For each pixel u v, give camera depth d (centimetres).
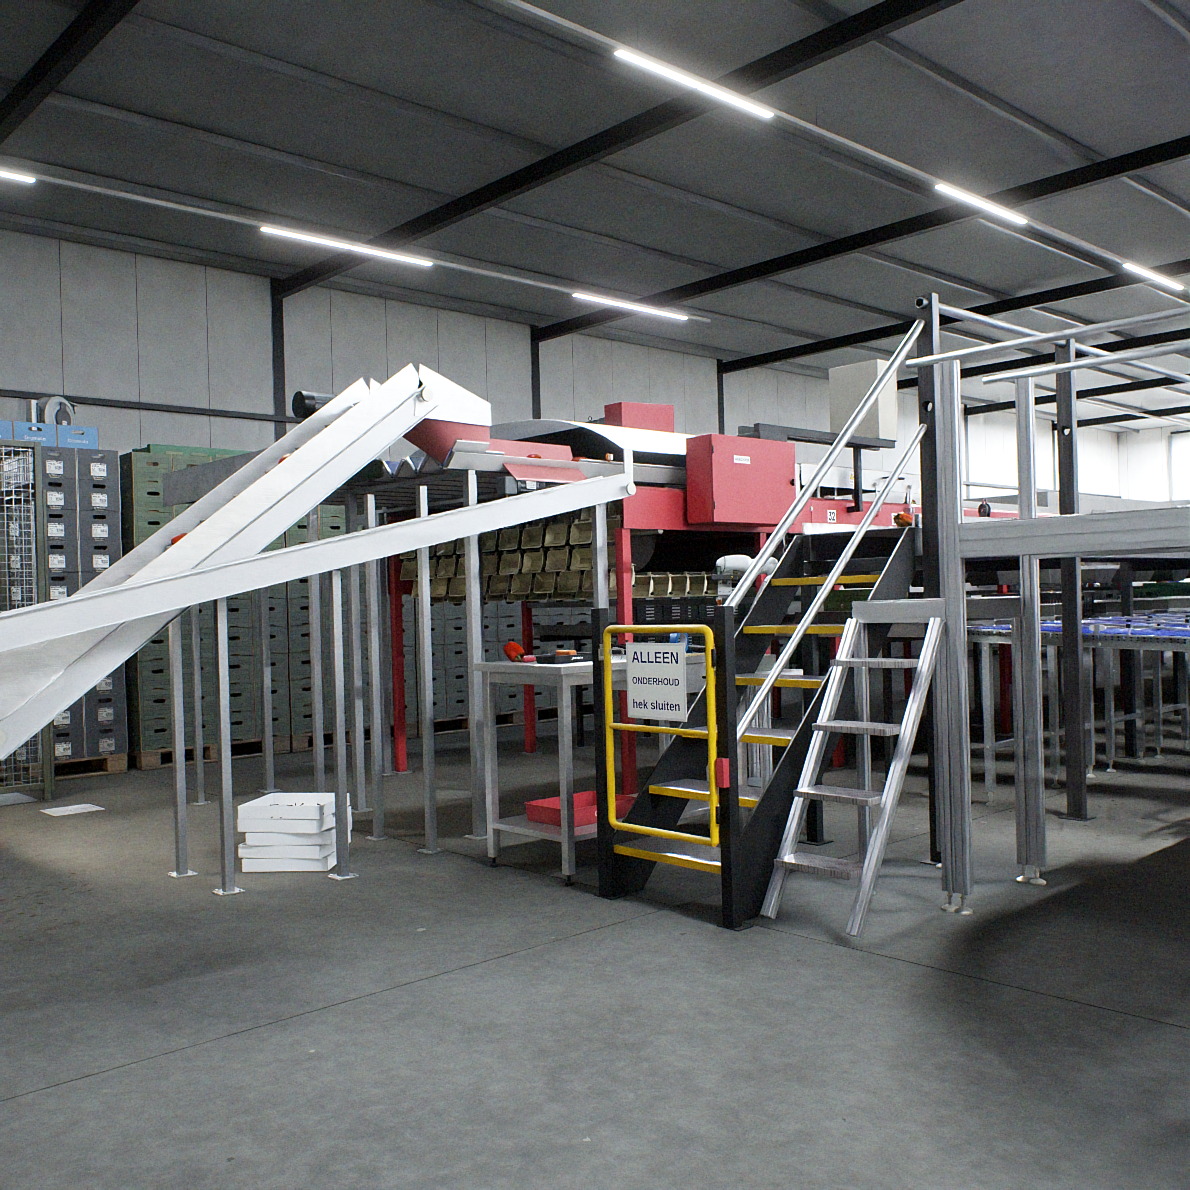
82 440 863.1
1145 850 504.9
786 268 1609.7
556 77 1066.9
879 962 362.6
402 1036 311.4
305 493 504.9
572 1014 324.6
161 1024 325.3
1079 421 3281.4
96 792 752.3
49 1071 293.7
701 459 648.3
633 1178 231.5
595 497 589.8
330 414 562.4
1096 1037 297.0
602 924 414.0
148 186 1309.5
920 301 491.0
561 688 470.7
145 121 1121.8
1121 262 1597.4
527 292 1806.9
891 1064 283.9
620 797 521.5
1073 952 366.8
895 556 482.5
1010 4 955.0
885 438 762.4
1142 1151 236.3
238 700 901.4
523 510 557.6
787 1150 241.3
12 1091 281.8
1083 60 1060.3
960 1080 273.4
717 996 335.9
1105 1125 248.2
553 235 1528.7
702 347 2219.7
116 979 366.4
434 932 409.7
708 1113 259.8
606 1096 270.2
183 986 357.8
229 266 1625.1
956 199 1430.2
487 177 1313.4
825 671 1731.6
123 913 446.9
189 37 961.5
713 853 430.9
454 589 773.3
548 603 861.7
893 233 1483.2
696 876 481.4
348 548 492.1
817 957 369.4
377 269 1660.5
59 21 939.1
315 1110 266.9
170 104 1099.9
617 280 1753.1
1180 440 3505.4
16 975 373.0
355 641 655.5
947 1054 289.0
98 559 830.1
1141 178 1370.2
